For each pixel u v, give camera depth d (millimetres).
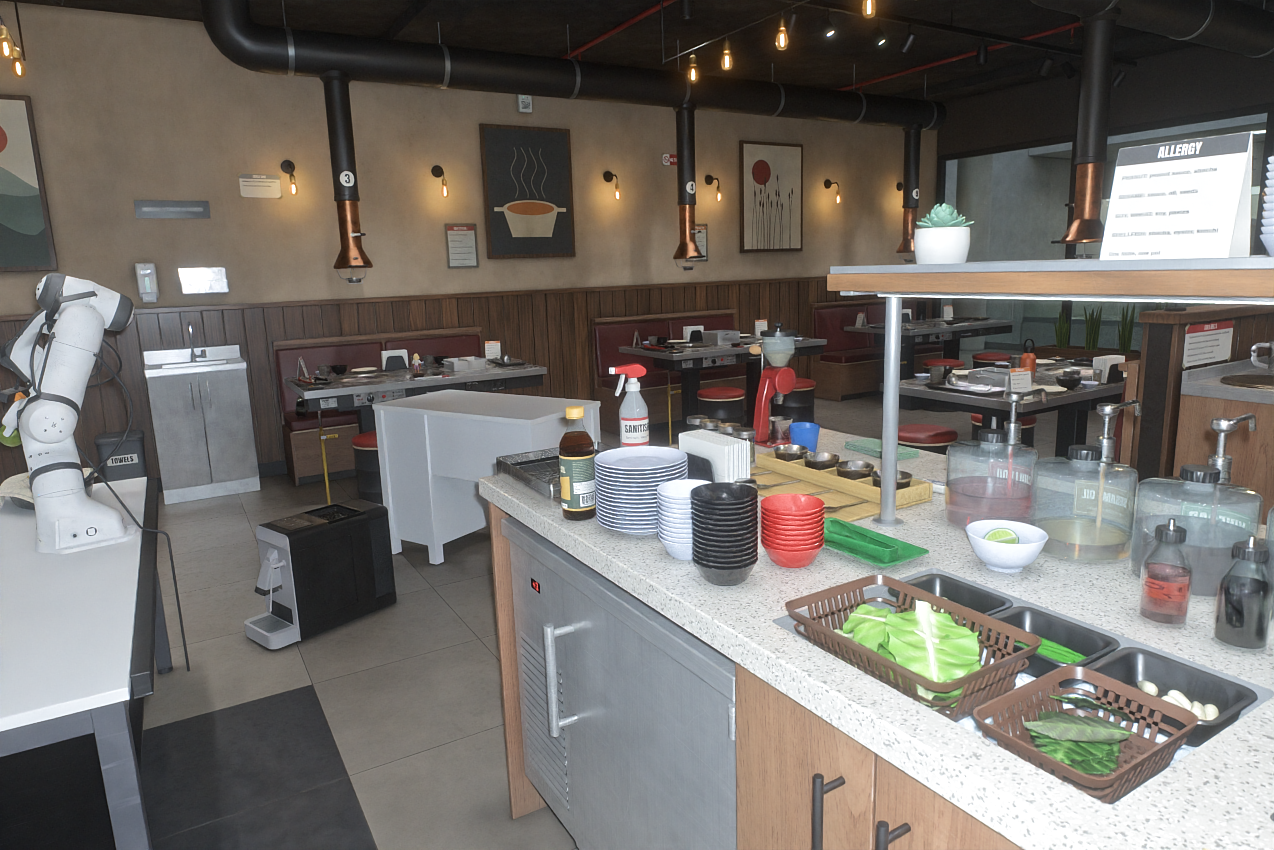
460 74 4937
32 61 4621
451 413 3542
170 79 4982
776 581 1192
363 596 3221
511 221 6240
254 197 5321
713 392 5828
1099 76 3942
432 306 6031
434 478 3735
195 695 2667
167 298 5148
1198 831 649
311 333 5619
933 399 4038
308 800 2112
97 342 2029
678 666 1260
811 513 1210
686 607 1126
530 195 6289
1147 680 942
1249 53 4753
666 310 7121
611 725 1503
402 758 2284
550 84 5251
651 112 6769
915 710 839
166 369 4806
